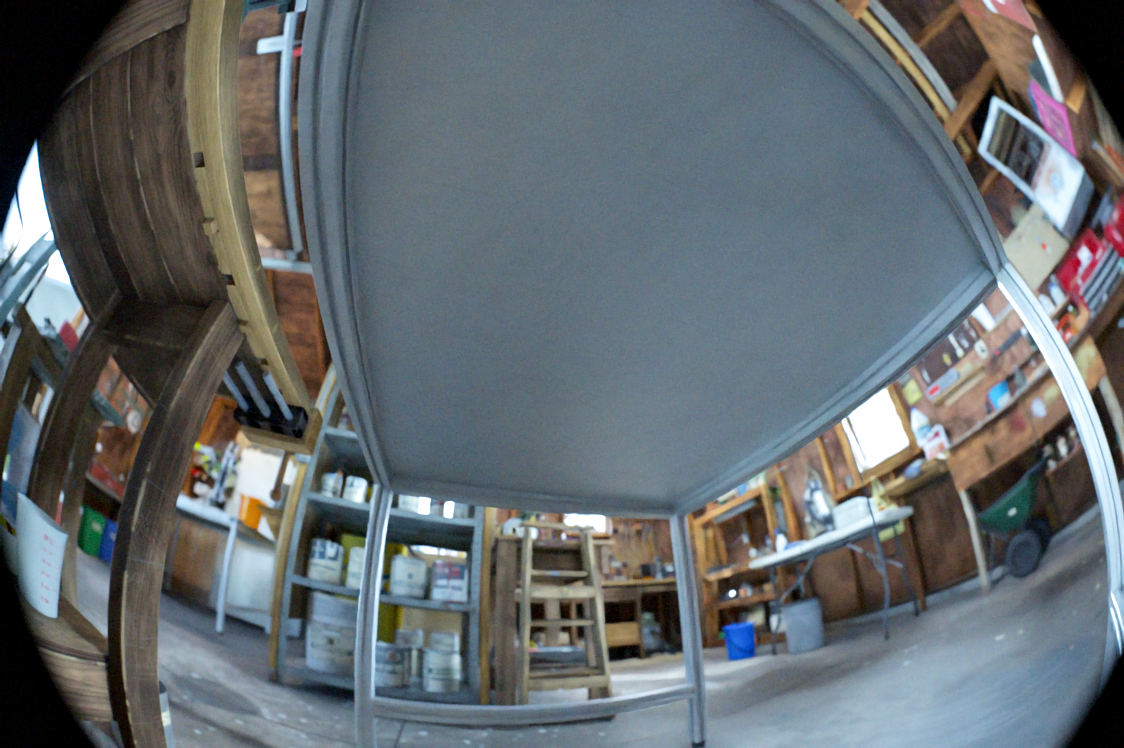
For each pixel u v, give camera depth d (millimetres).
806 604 1925
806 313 481
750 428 770
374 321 466
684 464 912
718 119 270
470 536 1926
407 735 796
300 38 844
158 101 114
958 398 1720
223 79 155
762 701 1045
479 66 226
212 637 1042
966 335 1671
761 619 2813
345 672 1099
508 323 489
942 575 1595
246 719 447
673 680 1856
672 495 1115
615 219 367
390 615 2000
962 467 1312
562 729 1045
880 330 506
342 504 1437
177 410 299
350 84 203
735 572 3179
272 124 1116
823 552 2303
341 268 341
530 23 198
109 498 1184
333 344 437
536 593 1404
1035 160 675
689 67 230
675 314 486
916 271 392
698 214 360
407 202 330
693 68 230
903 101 183
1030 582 610
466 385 601
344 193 292
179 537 1932
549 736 960
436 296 441
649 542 4562
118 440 1449
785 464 3486
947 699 367
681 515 1176
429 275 413
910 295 433
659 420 720
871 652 1163
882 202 314
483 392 619
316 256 321
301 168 237
